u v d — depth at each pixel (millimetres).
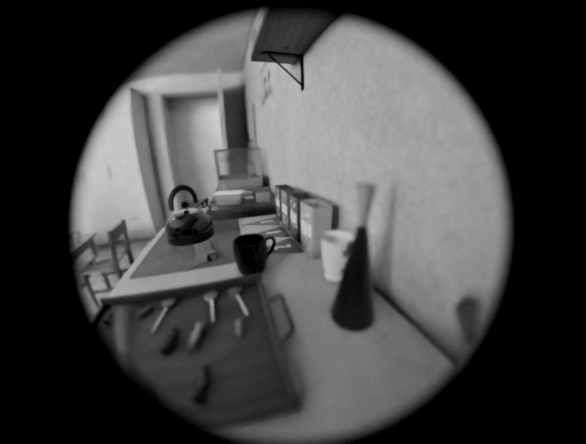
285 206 854
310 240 613
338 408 233
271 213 1187
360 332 354
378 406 229
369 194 296
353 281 343
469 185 254
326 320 387
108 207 2325
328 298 448
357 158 506
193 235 728
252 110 2085
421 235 351
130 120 2093
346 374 280
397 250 415
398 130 364
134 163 2273
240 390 252
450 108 256
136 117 2237
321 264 588
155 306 411
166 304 407
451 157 273
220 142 4191
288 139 1042
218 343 328
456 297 291
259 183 1586
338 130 570
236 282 477
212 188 4462
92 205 2240
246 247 500
